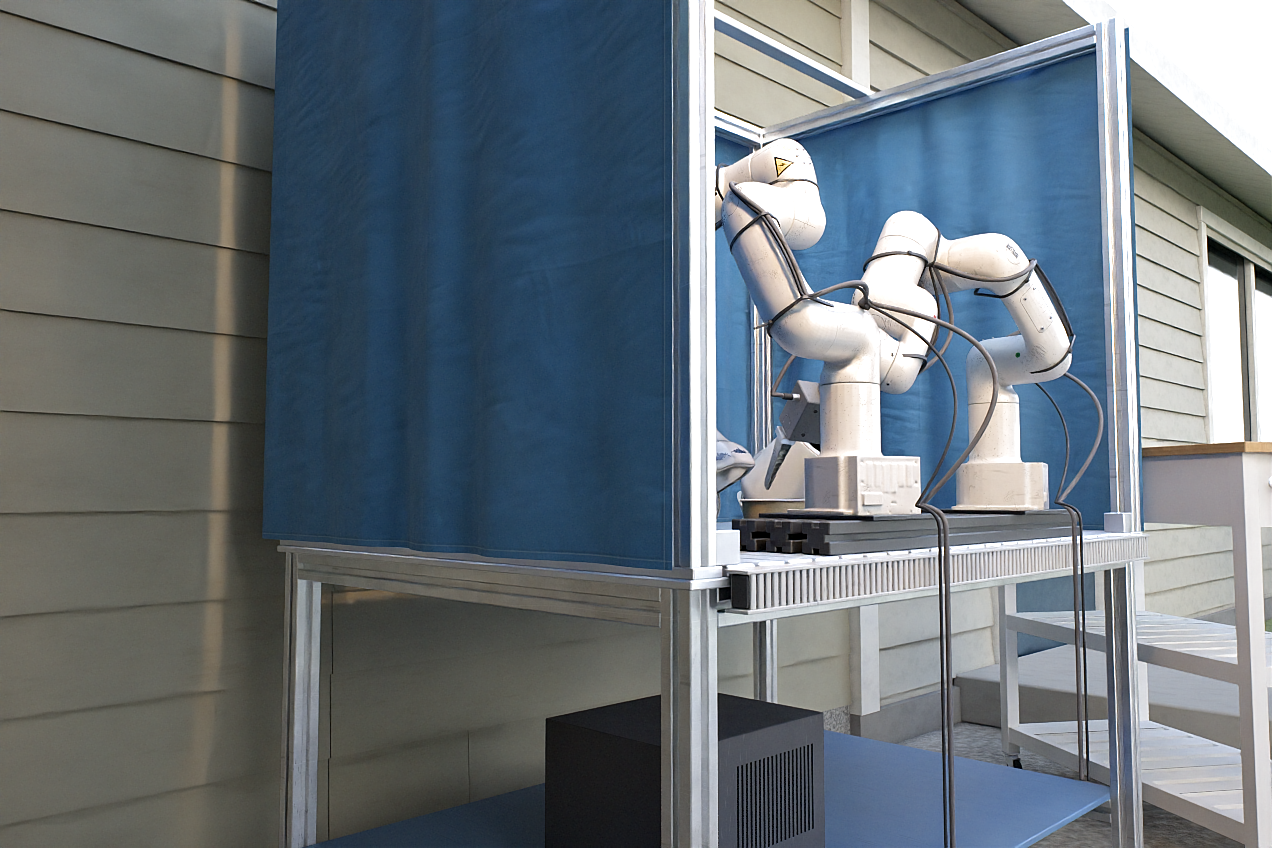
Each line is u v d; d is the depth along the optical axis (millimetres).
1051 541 1588
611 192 1072
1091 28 1964
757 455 2101
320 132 1552
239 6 1795
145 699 1622
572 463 1102
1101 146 1939
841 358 1339
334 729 1853
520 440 1145
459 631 2056
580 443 1097
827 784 1913
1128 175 1937
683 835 999
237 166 1780
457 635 2052
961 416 2178
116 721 1596
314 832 1592
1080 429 1995
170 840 1642
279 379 1595
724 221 1382
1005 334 2105
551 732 1518
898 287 1473
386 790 1923
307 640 1609
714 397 1033
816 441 1537
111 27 1636
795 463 1957
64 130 1585
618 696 2357
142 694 1620
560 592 1161
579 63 1127
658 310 1006
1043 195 2084
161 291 1673
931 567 1271
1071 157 2030
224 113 1764
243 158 1781
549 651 2226
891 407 2298
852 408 1328
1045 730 2738
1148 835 2306
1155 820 2411
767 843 1458
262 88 1819
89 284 1595
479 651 2086
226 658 1719
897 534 1310
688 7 1036
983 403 1646
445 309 1273
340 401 1458
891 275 1482
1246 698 1968
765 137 2524
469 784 2055
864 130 2389
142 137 1661
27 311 1530
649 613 1046
